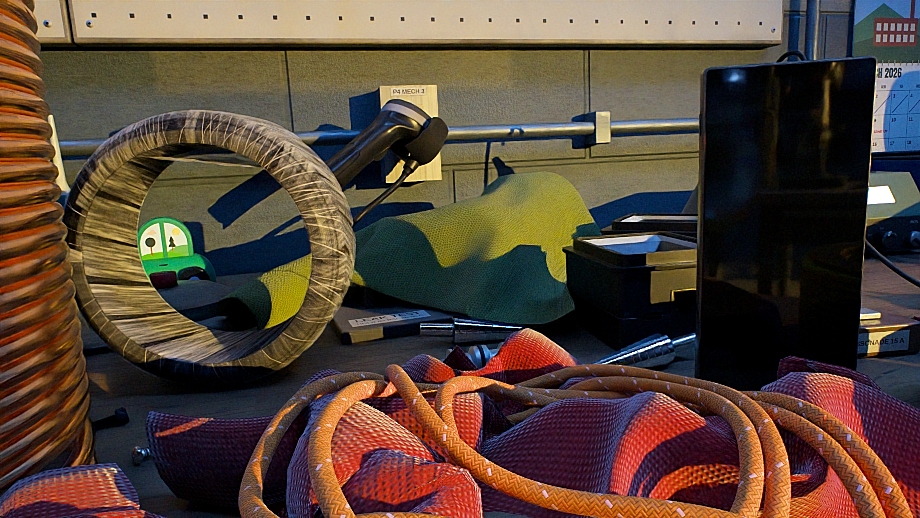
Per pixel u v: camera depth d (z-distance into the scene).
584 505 0.154
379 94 0.713
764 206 0.288
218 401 0.328
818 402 0.197
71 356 0.222
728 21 0.834
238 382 0.348
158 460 0.215
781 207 0.286
